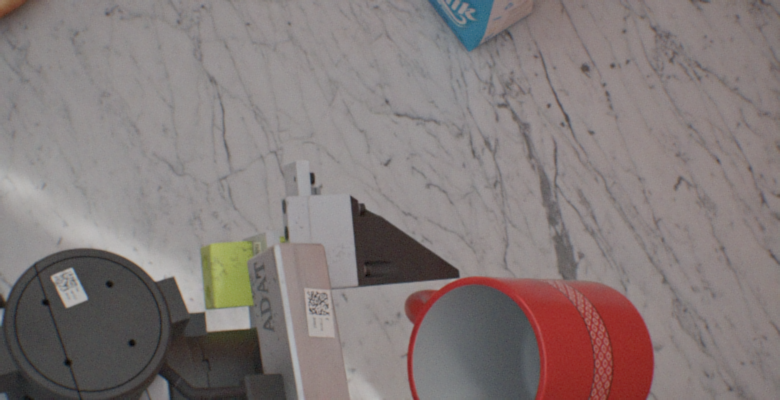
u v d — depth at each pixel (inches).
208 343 25.23
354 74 38.10
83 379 20.98
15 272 35.61
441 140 37.61
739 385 35.83
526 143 37.74
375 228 26.64
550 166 37.55
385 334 35.69
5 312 21.09
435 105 37.94
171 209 36.45
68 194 36.41
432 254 27.50
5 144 36.77
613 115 38.18
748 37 39.27
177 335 22.49
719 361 36.01
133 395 21.32
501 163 37.49
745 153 38.05
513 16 37.72
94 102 37.33
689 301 36.51
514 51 38.65
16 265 35.68
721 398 35.69
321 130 37.48
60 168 36.64
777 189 37.75
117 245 36.03
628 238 37.00
